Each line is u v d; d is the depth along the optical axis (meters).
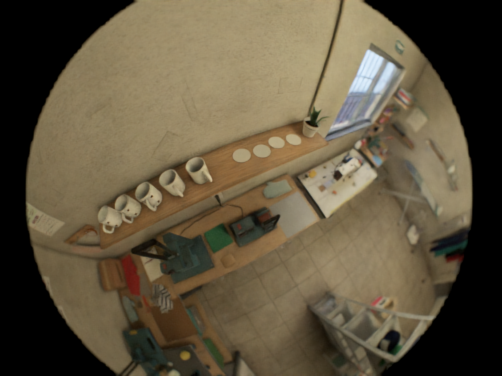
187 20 0.184
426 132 1.126
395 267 1.603
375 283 1.540
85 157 0.316
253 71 0.418
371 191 2.274
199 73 0.347
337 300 1.503
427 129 1.084
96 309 0.546
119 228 0.500
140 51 0.198
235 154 0.669
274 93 0.549
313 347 1.200
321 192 1.409
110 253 0.963
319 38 0.342
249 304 1.542
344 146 1.671
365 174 1.532
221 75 0.387
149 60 0.234
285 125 0.779
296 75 0.497
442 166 0.936
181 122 0.472
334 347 1.082
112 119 0.302
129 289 0.939
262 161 0.655
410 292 1.311
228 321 1.429
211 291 1.608
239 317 1.459
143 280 1.009
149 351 0.557
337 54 0.429
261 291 1.620
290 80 0.512
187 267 0.786
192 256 0.837
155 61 0.247
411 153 1.569
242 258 1.081
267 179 1.348
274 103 0.602
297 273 1.716
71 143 0.239
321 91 0.639
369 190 2.283
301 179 1.475
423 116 1.055
